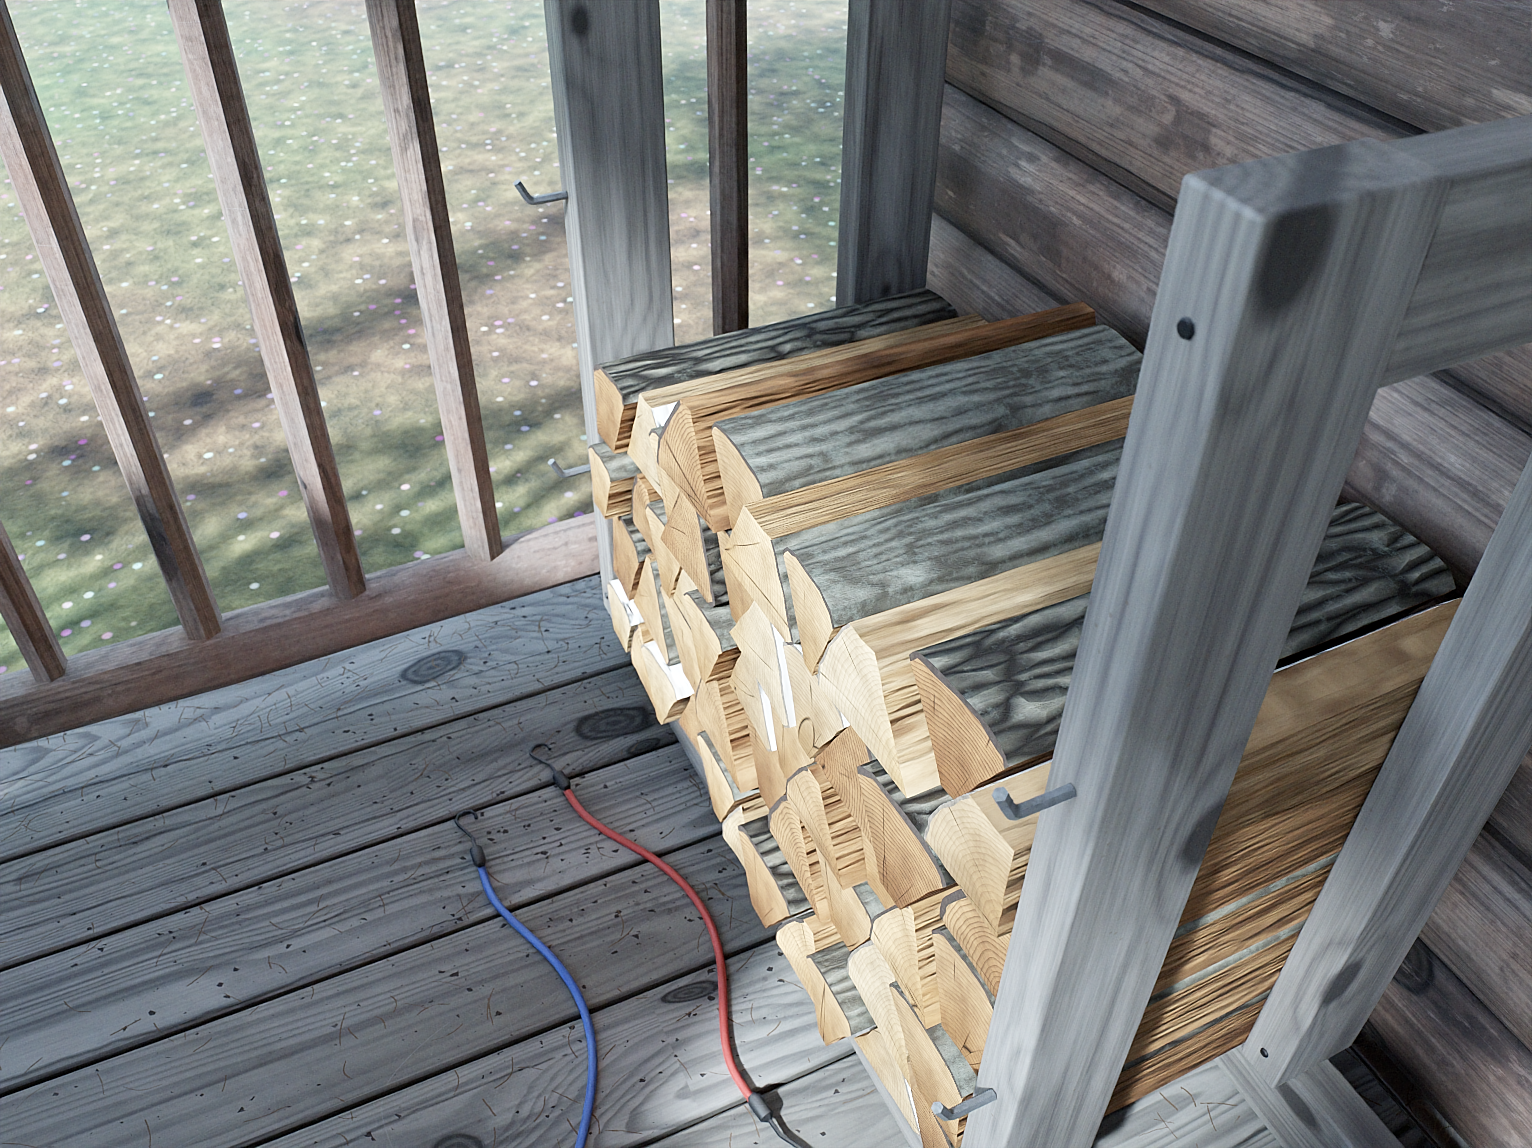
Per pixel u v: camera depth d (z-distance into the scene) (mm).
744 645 1011
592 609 1596
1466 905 967
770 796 1116
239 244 1093
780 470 914
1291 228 404
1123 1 1084
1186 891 687
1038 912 671
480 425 1311
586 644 1547
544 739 1427
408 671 1509
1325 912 896
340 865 1291
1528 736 786
